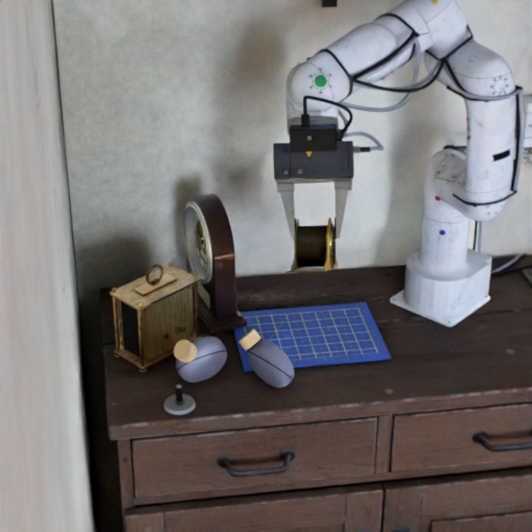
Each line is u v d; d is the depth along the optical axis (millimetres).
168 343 1833
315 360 1826
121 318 1814
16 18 868
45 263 1018
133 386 1772
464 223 1889
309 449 1806
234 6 1836
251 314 1950
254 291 2028
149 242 2019
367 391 1759
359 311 1958
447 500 1878
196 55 1866
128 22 1824
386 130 1983
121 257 2026
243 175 1983
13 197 706
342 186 1687
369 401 1736
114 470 2250
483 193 1752
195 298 1837
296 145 1597
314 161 1676
